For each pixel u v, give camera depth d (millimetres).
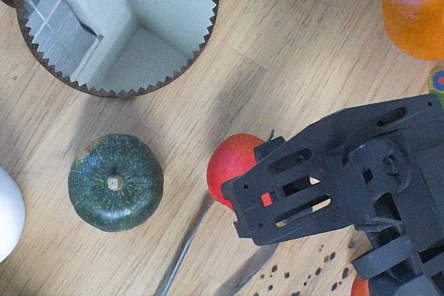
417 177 559
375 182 591
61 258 858
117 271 856
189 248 857
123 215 816
